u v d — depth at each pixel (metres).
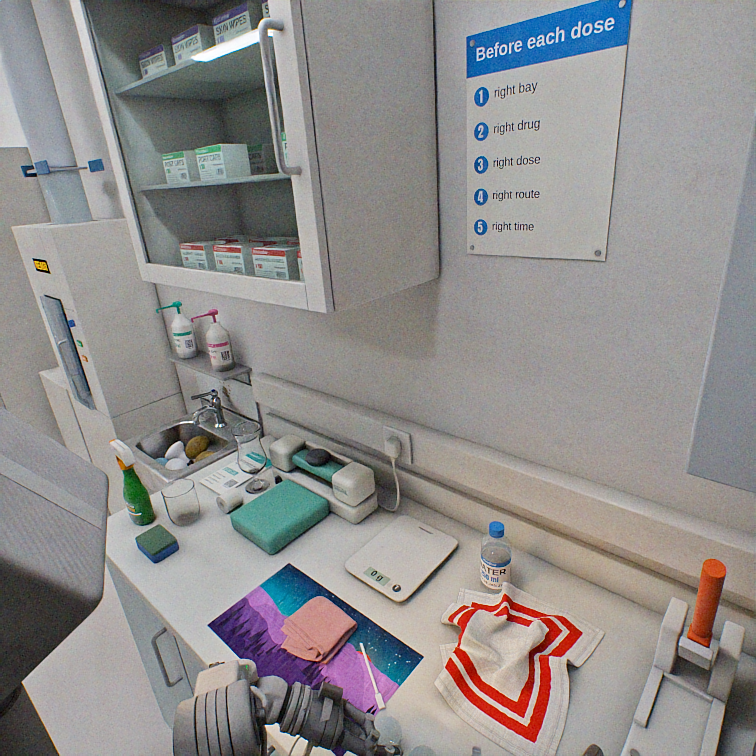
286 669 0.867
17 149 2.298
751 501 0.767
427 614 0.955
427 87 0.858
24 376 2.501
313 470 1.281
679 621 0.755
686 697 0.746
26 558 0.297
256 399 1.597
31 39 1.623
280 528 1.147
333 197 0.747
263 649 0.908
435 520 1.209
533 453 1.009
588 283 0.821
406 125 0.837
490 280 0.941
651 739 0.696
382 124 0.794
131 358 1.909
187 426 1.890
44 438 0.423
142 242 1.152
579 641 0.876
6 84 2.267
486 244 0.918
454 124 0.885
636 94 0.691
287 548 1.155
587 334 0.851
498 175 0.859
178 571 1.111
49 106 1.694
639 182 0.724
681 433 0.803
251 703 0.475
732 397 0.500
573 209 0.795
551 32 0.732
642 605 0.935
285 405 1.491
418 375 1.151
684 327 0.748
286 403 1.484
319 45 0.673
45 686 1.844
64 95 1.902
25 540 0.307
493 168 0.861
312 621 0.937
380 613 0.965
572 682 0.810
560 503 0.946
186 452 1.767
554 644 0.874
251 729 0.452
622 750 0.690
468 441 1.105
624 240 0.763
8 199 2.310
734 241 0.456
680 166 0.685
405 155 0.851
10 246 2.351
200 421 1.876
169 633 1.102
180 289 1.801
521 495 1.003
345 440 1.431
